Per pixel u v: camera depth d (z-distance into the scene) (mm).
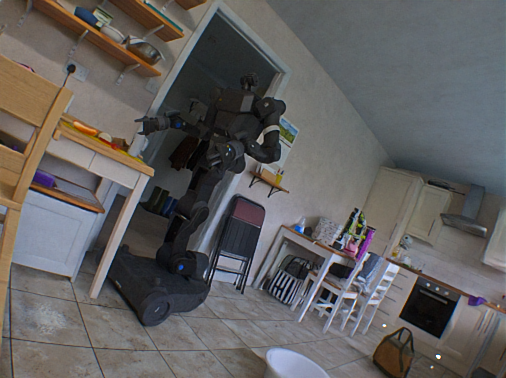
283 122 2797
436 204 3819
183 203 1757
